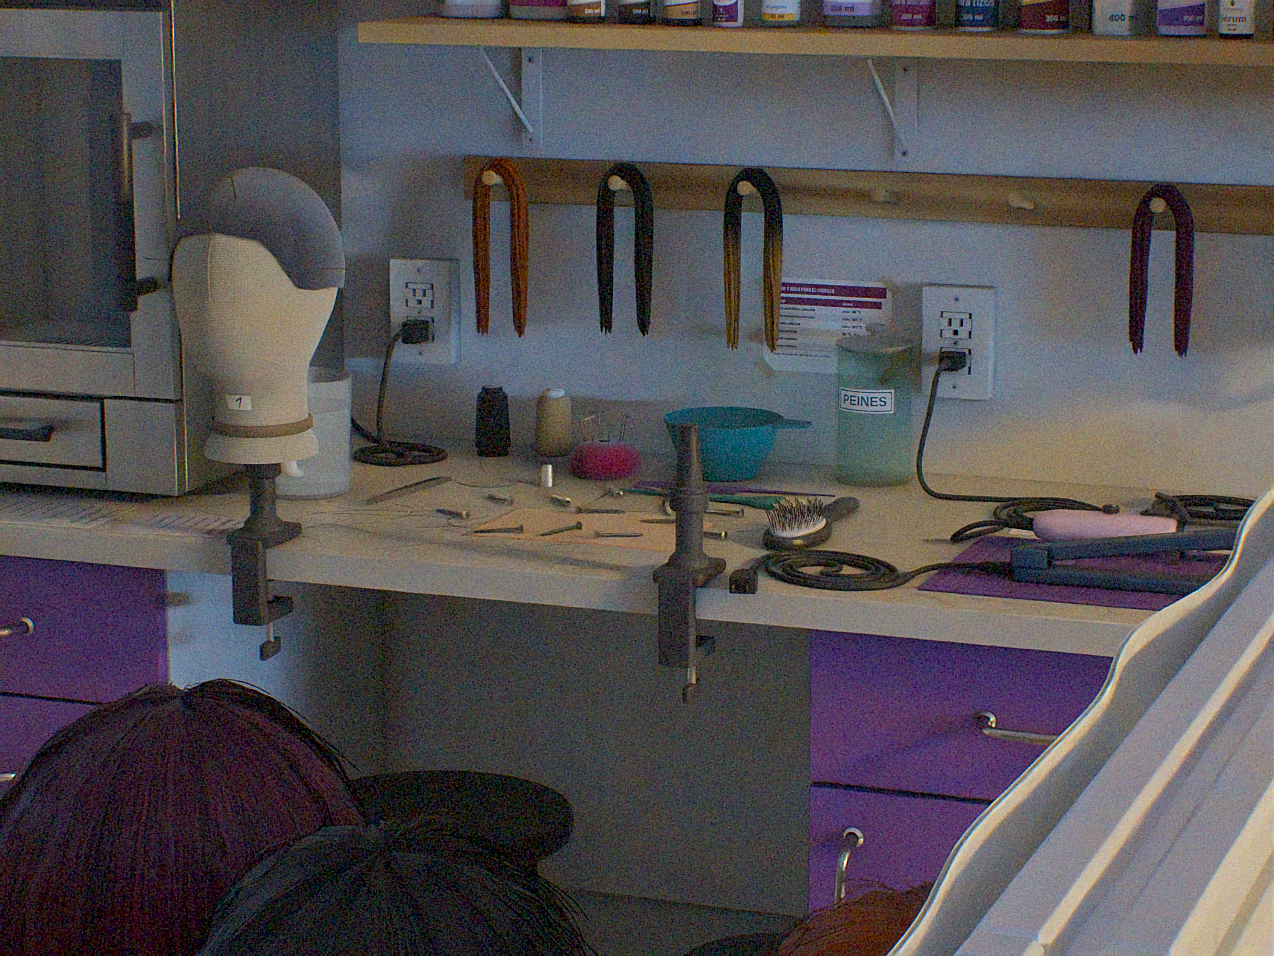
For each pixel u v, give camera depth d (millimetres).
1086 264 3388
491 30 3364
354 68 3652
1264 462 3359
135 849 1551
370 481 3445
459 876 1377
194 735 1593
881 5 3324
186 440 3314
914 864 2980
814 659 2977
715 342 3556
